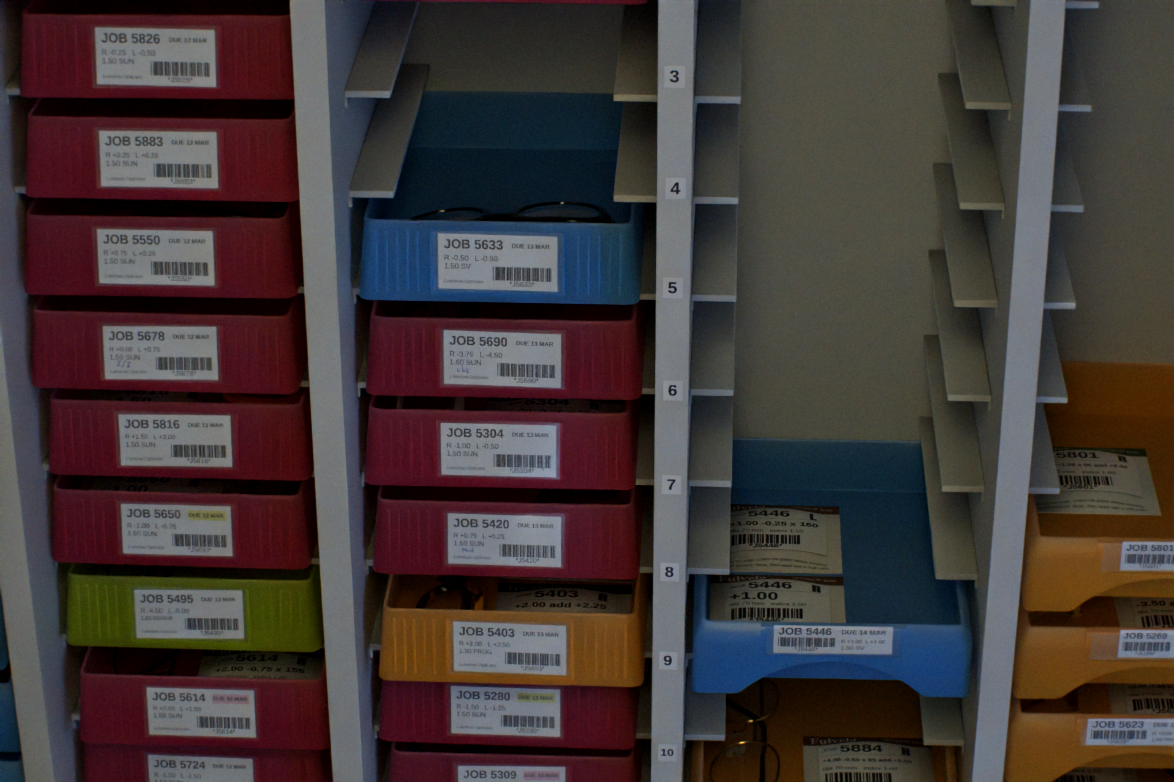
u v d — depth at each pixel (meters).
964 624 1.658
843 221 1.799
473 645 1.681
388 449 1.649
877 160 1.777
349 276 1.600
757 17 1.736
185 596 1.711
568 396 1.621
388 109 1.693
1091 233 1.793
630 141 1.647
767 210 1.798
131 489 1.749
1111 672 1.679
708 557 1.702
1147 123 1.755
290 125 1.559
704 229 1.684
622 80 1.568
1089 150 1.766
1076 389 1.837
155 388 1.631
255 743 1.733
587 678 1.685
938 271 1.774
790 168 1.783
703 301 1.736
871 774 1.790
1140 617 1.729
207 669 1.797
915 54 1.742
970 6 1.677
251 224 1.587
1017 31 1.514
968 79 1.570
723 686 1.677
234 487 1.714
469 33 1.751
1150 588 1.652
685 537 1.615
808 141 1.774
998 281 1.600
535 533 1.671
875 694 1.883
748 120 1.769
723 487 1.777
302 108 1.502
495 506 1.667
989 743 1.672
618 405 1.728
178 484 1.755
